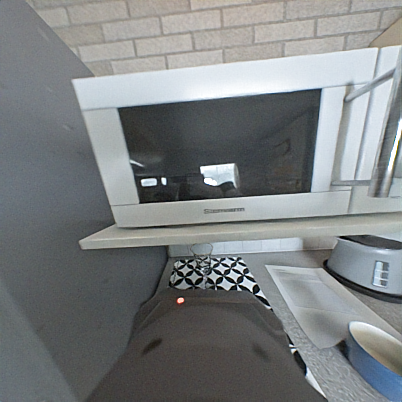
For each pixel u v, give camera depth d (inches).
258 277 17.44
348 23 15.61
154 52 16.73
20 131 5.55
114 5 15.64
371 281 13.52
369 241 13.90
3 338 5.37
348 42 16.07
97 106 5.28
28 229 5.44
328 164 5.67
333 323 11.36
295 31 15.91
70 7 15.77
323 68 4.80
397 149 3.92
